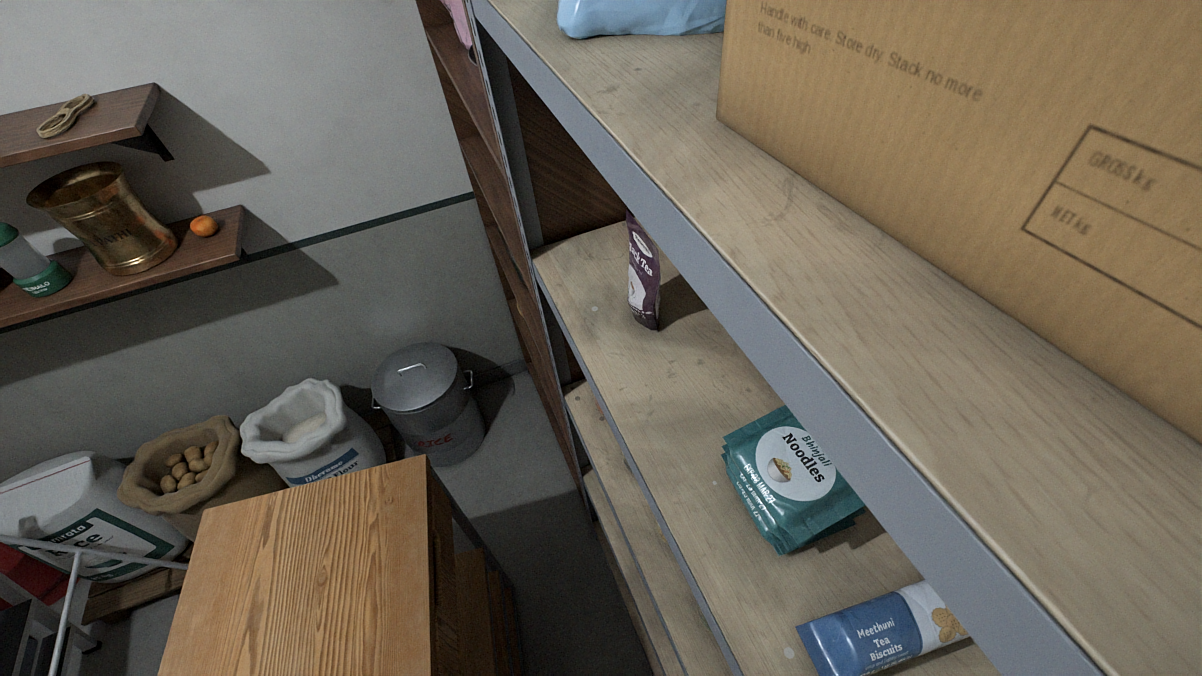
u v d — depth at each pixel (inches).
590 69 16.13
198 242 57.41
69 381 69.19
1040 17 6.46
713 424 27.36
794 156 11.27
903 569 22.01
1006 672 6.52
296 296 73.25
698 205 11.00
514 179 33.96
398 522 43.15
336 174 63.96
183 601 40.26
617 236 38.50
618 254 37.13
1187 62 5.49
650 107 14.14
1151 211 6.22
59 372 67.84
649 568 39.42
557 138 33.63
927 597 19.43
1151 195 6.16
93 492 66.76
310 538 42.82
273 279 70.22
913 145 8.66
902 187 9.15
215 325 71.61
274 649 37.51
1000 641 6.43
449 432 83.60
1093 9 5.99
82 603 79.43
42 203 49.92
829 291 9.04
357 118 60.55
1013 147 7.31
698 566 22.73
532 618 73.17
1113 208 6.54
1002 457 6.81
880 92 8.84
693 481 25.34
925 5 7.63
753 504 22.54
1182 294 6.26
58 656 54.33
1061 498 6.41
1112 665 5.27
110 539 69.99
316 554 41.89
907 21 7.96
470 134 65.21
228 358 75.95
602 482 44.55
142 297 65.28
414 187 68.87
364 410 93.96
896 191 9.29
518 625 72.72
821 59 9.67
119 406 74.58
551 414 91.31
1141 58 5.79
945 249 8.86
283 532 43.35
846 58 9.18
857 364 7.97
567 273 36.20
